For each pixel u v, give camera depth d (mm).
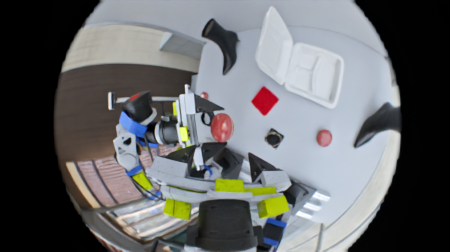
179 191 81
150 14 241
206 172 472
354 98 190
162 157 111
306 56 303
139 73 781
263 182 116
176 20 362
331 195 247
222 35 384
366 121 145
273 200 86
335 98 233
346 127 230
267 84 446
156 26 368
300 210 339
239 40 492
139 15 209
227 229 54
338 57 184
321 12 118
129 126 146
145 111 173
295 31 298
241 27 438
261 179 123
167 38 651
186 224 2034
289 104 393
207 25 352
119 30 361
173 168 101
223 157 613
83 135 325
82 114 303
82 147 300
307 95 307
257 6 244
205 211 72
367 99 137
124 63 601
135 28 502
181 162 112
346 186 197
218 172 549
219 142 249
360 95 164
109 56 421
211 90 690
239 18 356
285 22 293
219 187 86
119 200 671
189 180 94
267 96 424
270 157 472
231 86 580
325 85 277
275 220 231
